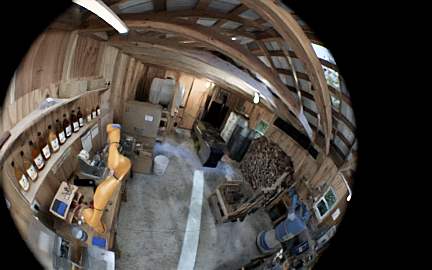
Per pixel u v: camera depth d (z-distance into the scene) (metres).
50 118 0.452
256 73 0.696
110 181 0.507
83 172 0.929
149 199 1.893
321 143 1.147
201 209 1.996
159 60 1.934
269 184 2.270
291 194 1.379
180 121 4.952
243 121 3.946
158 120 2.241
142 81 3.815
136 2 0.331
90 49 0.638
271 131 3.117
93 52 0.721
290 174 1.945
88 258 0.411
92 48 0.658
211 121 5.044
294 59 0.773
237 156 3.979
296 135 1.916
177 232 1.500
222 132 5.205
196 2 0.451
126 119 2.129
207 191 2.439
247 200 1.236
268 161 2.488
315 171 1.281
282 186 1.898
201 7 0.539
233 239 1.494
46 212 0.342
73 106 0.731
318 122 1.025
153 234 1.373
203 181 2.683
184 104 4.583
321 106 0.252
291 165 1.989
